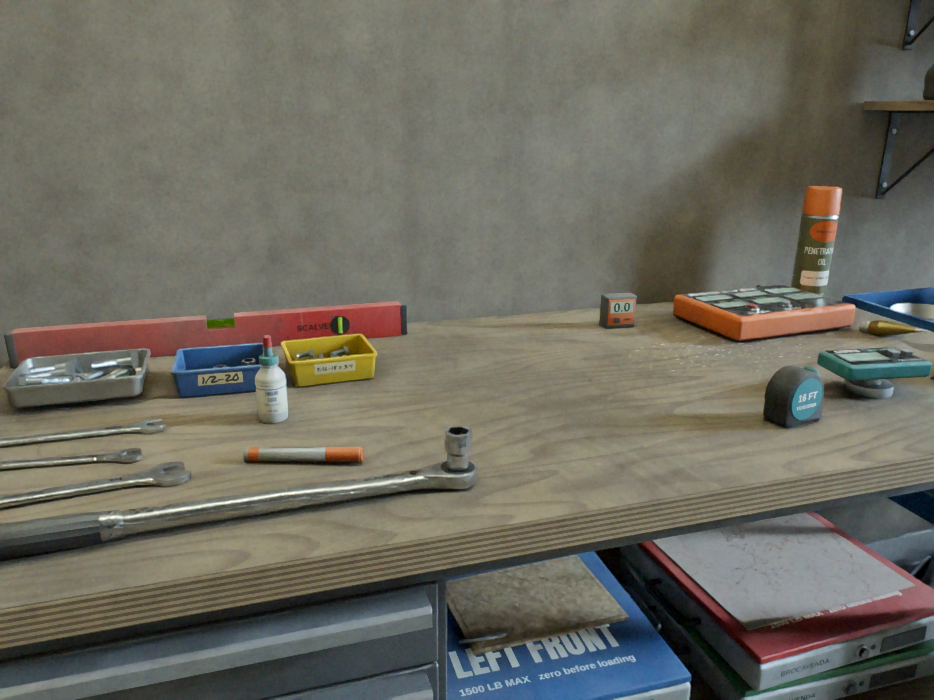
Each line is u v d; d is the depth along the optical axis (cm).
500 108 129.4
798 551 128.8
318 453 80.7
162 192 117.5
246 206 121.9
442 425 91.3
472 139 129.6
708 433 89.4
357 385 104.4
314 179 123.8
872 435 89.0
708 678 115.0
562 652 104.9
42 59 107.3
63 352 111.7
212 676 69.8
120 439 87.1
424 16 121.1
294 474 79.0
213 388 100.0
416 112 125.4
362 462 81.7
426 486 74.8
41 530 63.7
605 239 143.4
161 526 67.1
